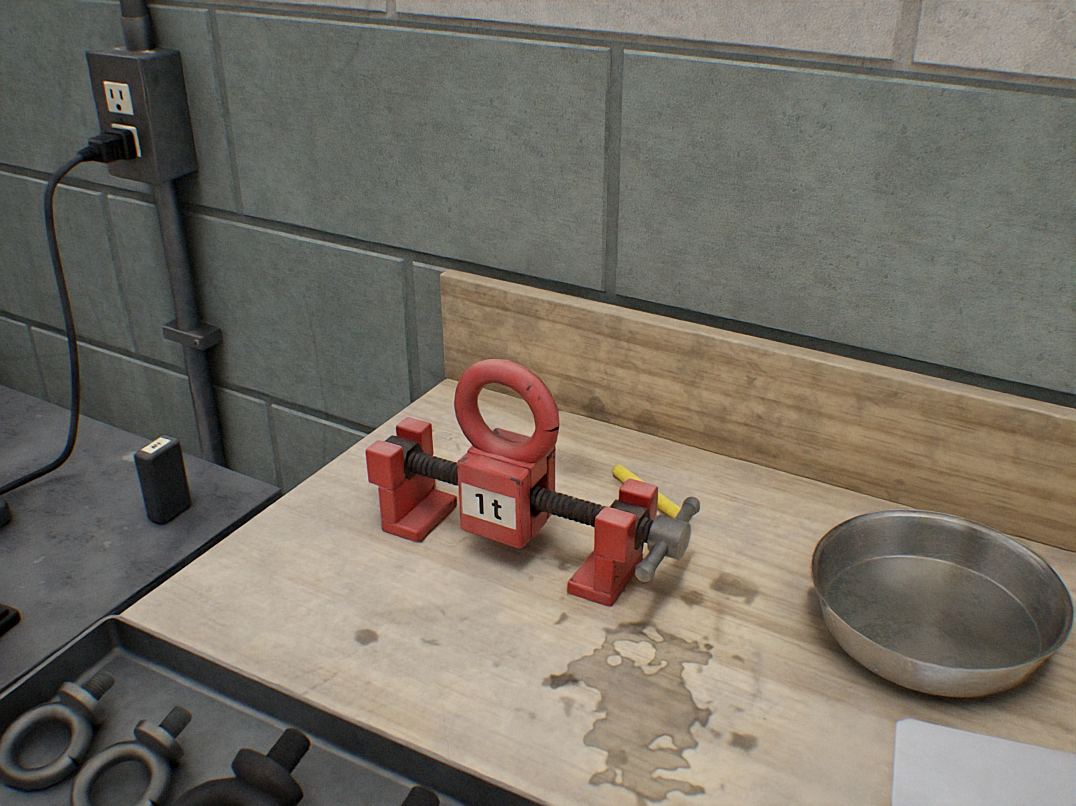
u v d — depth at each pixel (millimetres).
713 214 764
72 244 1175
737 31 698
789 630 648
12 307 1295
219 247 1051
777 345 769
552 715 588
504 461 676
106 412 1287
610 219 813
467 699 599
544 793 540
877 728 577
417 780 539
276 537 735
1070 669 614
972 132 650
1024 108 629
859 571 678
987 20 619
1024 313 681
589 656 629
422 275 931
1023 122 633
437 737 574
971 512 738
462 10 796
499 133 827
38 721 562
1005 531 731
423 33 823
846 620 637
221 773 547
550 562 709
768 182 732
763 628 649
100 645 617
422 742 571
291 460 1140
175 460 911
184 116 985
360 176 918
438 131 856
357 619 659
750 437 805
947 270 695
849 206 710
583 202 815
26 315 1287
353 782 542
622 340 827
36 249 1216
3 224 1229
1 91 1124
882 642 620
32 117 1115
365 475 804
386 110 873
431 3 807
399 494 724
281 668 621
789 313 767
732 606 668
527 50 783
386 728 580
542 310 854
